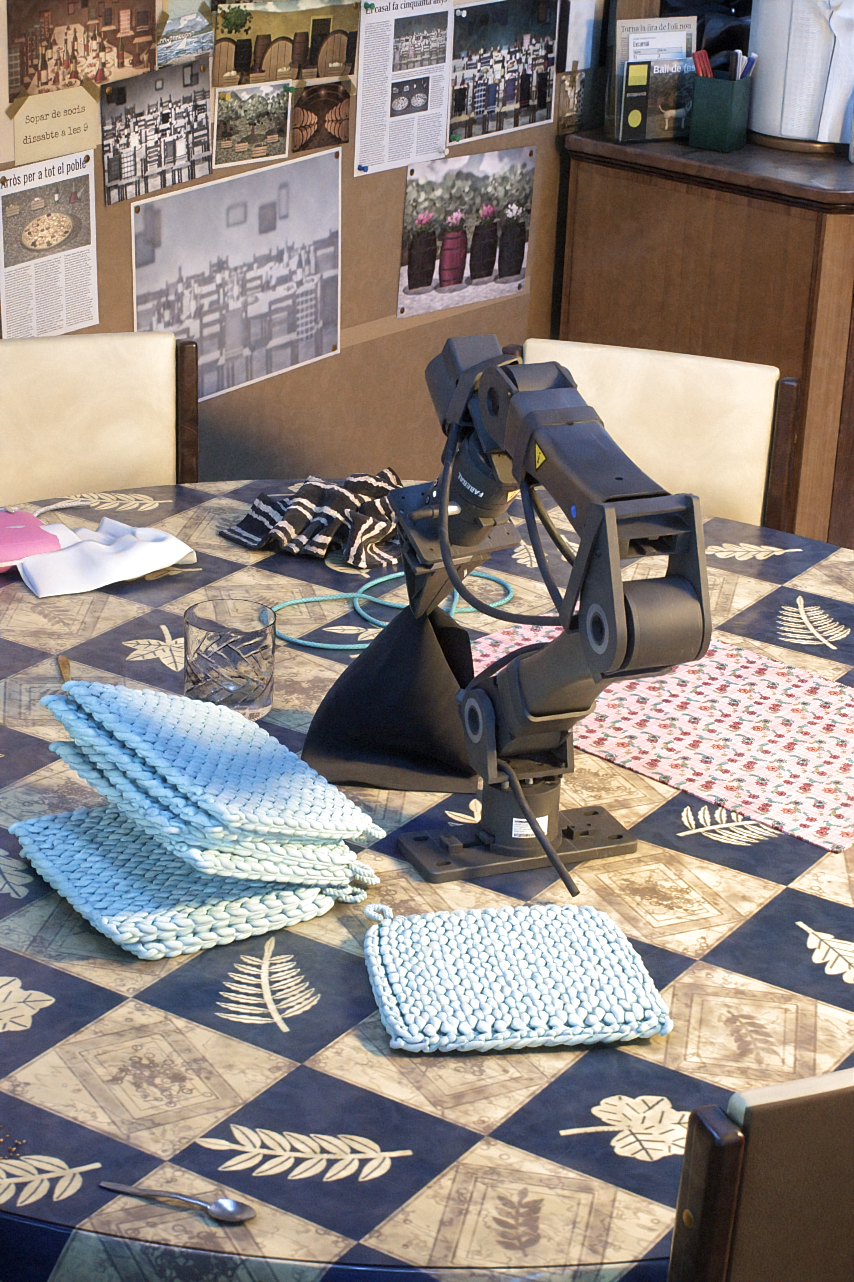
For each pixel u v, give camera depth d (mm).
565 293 4193
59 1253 1758
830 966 2121
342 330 3853
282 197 3675
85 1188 1798
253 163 3613
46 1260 1761
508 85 3998
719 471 3096
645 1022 1997
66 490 3088
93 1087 1913
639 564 2921
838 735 2524
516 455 2122
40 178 3317
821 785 2422
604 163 4078
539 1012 2001
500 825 2246
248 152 3597
